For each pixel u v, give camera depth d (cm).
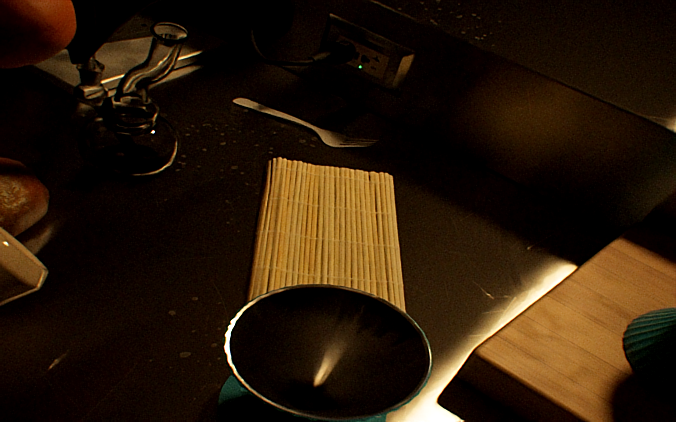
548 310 57.8
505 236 70.8
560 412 50.6
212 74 85.5
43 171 66.6
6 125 71.1
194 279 59.3
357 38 79.6
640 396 52.3
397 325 46.9
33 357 50.8
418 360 44.7
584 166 72.2
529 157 75.4
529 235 71.6
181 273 59.6
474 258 67.4
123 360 51.9
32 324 53.0
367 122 83.0
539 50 73.7
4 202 56.6
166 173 69.5
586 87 68.8
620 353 55.4
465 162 80.0
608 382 52.9
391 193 71.7
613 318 58.3
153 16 89.3
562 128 71.3
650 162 67.8
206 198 67.6
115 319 54.7
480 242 69.4
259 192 69.6
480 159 79.4
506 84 72.4
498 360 52.7
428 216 71.2
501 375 52.3
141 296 56.9
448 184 76.1
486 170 79.4
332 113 83.3
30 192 58.4
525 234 71.6
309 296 47.5
